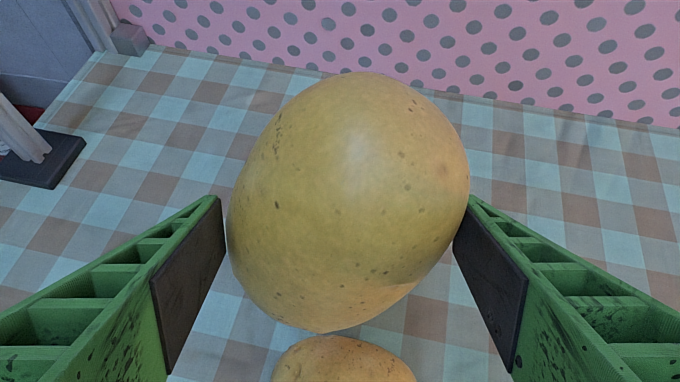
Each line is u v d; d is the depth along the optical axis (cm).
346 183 9.8
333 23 43.2
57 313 7.2
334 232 10.1
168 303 9.0
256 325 32.7
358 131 9.9
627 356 6.1
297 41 46.1
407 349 31.9
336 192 9.9
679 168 41.9
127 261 9.4
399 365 26.6
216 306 33.4
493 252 9.9
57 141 41.0
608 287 8.0
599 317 7.3
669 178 41.2
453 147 10.8
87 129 43.5
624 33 37.5
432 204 10.0
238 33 47.0
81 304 7.3
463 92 47.0
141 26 48.9
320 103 10.6
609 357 6.0
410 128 10.1
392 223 9.9
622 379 5.6
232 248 13.1
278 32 45.7
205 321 32.8
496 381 30.7
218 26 46.8
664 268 35.9
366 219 9.8
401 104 10.6
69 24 109.5
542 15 37.7
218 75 48.4
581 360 6.5
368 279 10.7
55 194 39.0
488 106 46.3
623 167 41.9
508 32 39.8
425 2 39.1
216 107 45.5
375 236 10.0
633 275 35.5
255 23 45.4
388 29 42.4
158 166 41.0
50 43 116.8
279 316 13.2
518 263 8.8
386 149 9.7
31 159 39.1
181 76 48.2
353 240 10.0
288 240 10.8
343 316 12.2
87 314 7.3
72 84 47.1
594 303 7.3
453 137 11.0
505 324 9.2
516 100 46.4
